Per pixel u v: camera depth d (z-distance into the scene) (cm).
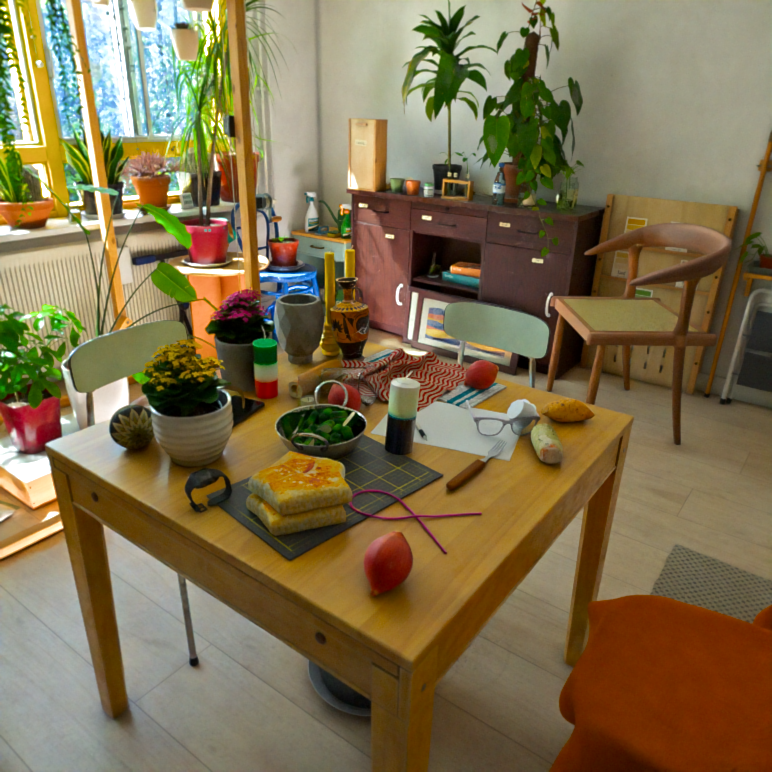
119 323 328.1
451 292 424.6
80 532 134.5
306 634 94.9
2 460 240.3
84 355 168.4
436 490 117.5
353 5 403.9
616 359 364.9
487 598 100.1
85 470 121.8
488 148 314.7
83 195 319.0
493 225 352.9
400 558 90.4
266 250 397.7
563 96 346.0
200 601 195.2
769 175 302.0
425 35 319.5
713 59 300.9
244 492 114.8
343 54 419.4
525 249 346.1
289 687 167.4
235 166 376.0
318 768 147.3
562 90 345.3
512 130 325.9
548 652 180.2
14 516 232.1
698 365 337.6
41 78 303.3
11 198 291.2
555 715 161.6
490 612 103.0
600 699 110.5
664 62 313.0
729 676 114.7
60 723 156.3
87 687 165.9
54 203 324.5
